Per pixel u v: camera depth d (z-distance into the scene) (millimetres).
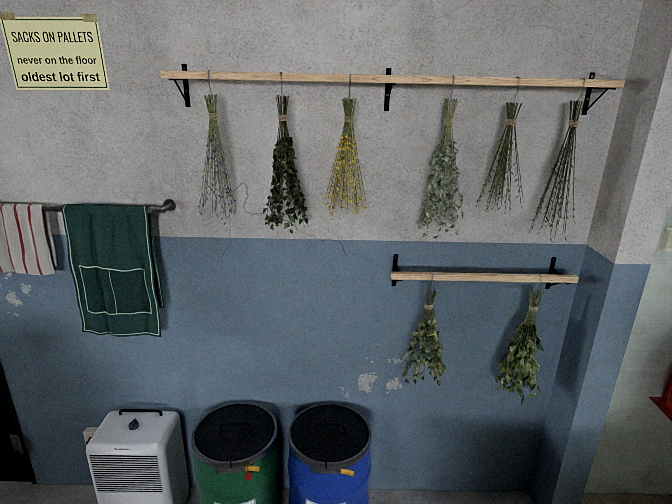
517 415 1935
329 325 1776
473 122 1495
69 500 2007
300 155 1535
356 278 1702
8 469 2056
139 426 1785
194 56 1424
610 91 1460
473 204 1597
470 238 1643
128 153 1534
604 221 1542
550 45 1411
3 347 1814
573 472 1813
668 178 1380
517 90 1324
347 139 1416
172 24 1391
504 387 1701
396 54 1421
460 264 1680
